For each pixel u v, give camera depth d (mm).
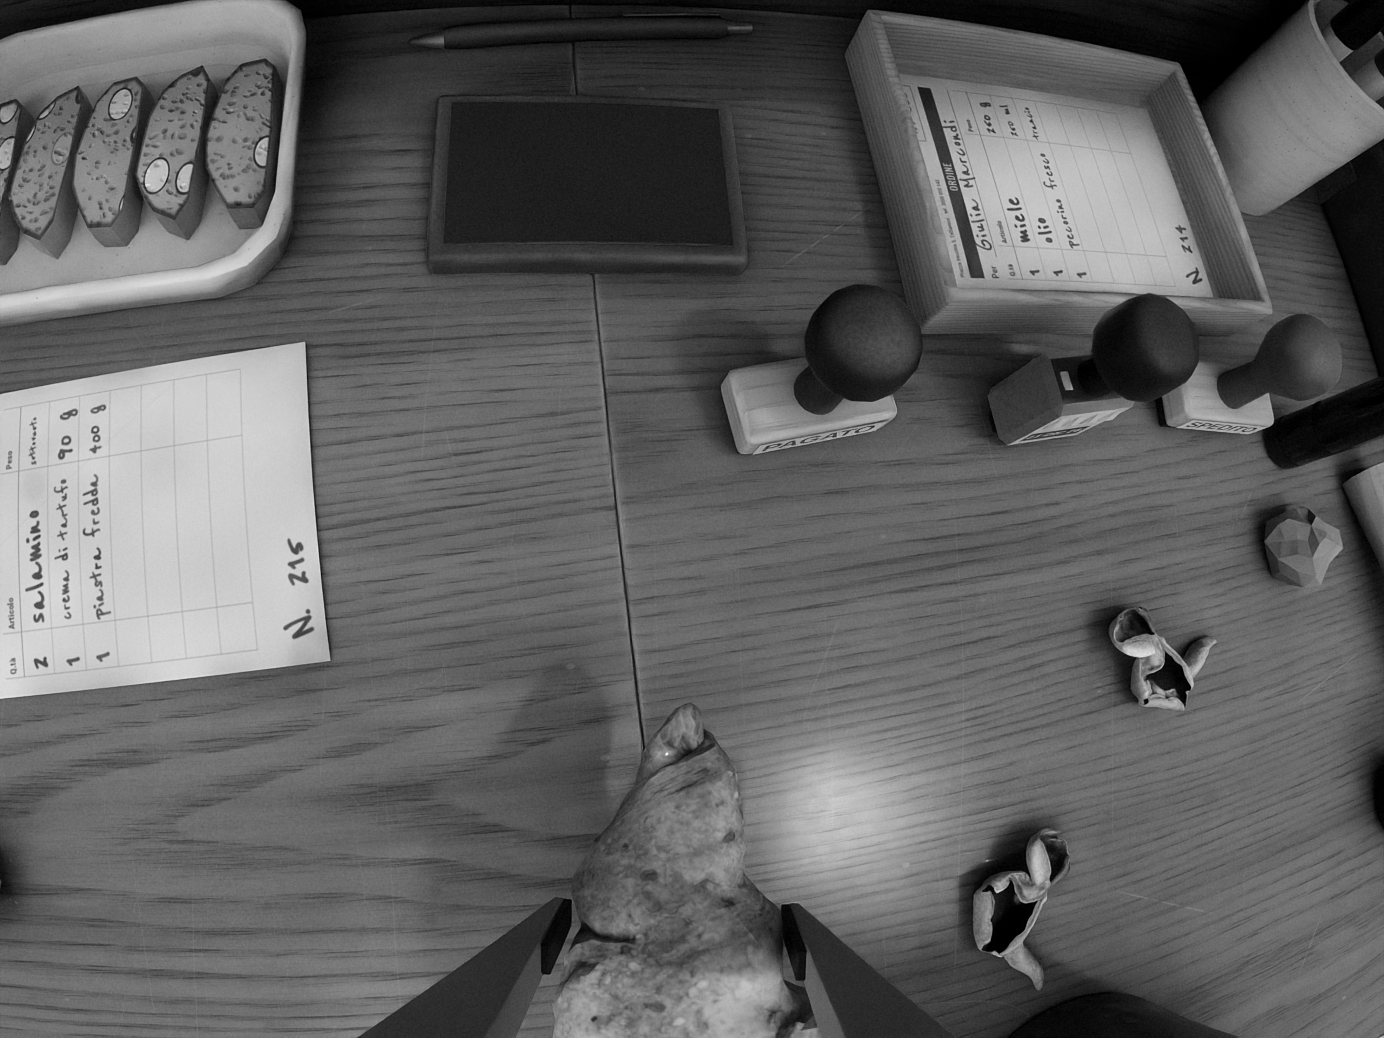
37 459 233
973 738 270
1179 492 307
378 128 280
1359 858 289
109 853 213
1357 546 323
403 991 221
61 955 202
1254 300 304
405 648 245
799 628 268
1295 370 251
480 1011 117
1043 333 309
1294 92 285
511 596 254
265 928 218
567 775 245
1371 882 288
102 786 217
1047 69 331
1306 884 282
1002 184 316
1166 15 324
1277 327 260
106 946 206
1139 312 218
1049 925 260
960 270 302
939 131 316
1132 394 229
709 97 307
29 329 242
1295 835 285
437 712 242
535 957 150
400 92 285
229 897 218
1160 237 328
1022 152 323
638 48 307
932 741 267
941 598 278
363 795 233
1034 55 321
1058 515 294
